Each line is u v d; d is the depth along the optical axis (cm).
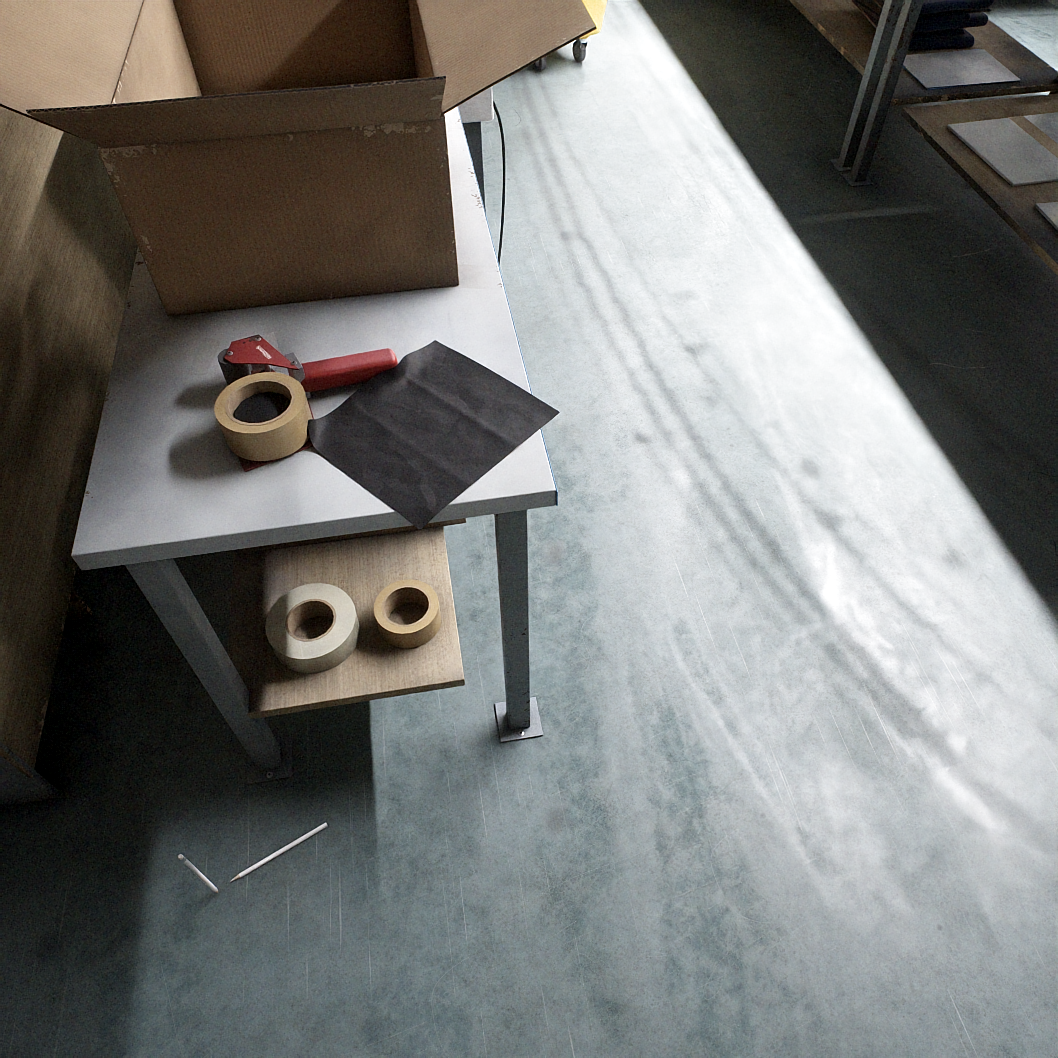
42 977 129.9
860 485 193.1
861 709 157.6
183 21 153.0
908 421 206.3
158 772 150.7
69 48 111.0
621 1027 125.1
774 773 149.8
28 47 106.3
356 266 120.0
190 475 101.5
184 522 96.9
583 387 215.0
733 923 134.1
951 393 212.6
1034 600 172.8
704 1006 126.8
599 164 286.7
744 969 129.9
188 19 152.9
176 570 108.2
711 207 268.9
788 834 143.0
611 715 157.2
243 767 151.2
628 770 150.4
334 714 157.7
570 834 143.2
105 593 175.5
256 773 150.1
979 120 258.1
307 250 116.7
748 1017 125.8
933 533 184.1
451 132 155.9
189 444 104.9
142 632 169.4
